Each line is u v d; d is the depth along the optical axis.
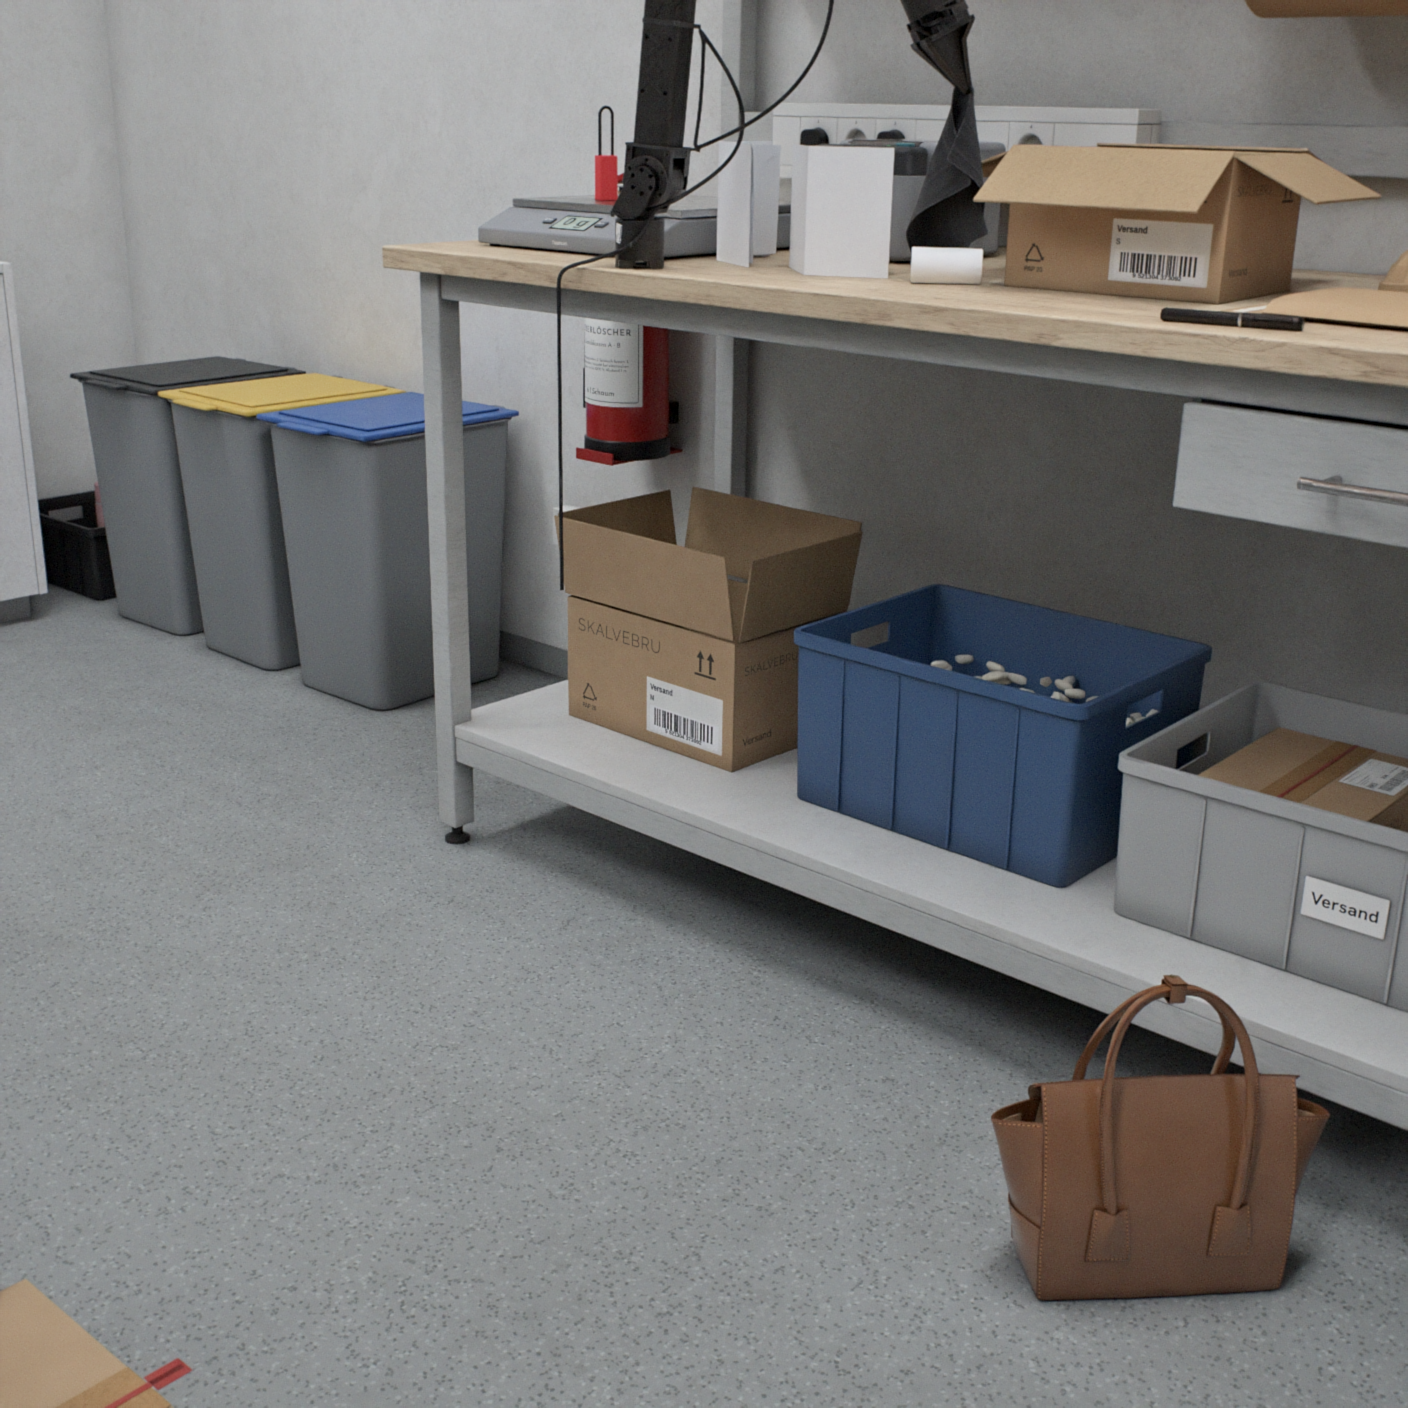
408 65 3.353
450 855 2.648
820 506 2.919
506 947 2.365
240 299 3.913
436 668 2.606
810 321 1.986
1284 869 1.878
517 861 2.631
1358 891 1.824
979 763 2.136
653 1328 1.637
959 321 1.799
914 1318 1.656
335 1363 1.586
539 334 3.282
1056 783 2.066
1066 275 1.944
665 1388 1.561
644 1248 1.751
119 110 4.064
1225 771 2.031
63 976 2.269
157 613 3.712
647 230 2.109
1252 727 2.248
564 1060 2.090
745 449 2.973
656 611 2.472
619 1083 2.043
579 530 2.520
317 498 3.188
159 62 3.910
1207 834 1.930
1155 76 2.350
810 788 2.339
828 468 2.888
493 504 3.325
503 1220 1.791
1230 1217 1.657
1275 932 1.905
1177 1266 1.677
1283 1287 1.708
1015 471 2.645
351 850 2.660
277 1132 1.936
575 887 2.547
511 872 2.593
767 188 2.272
